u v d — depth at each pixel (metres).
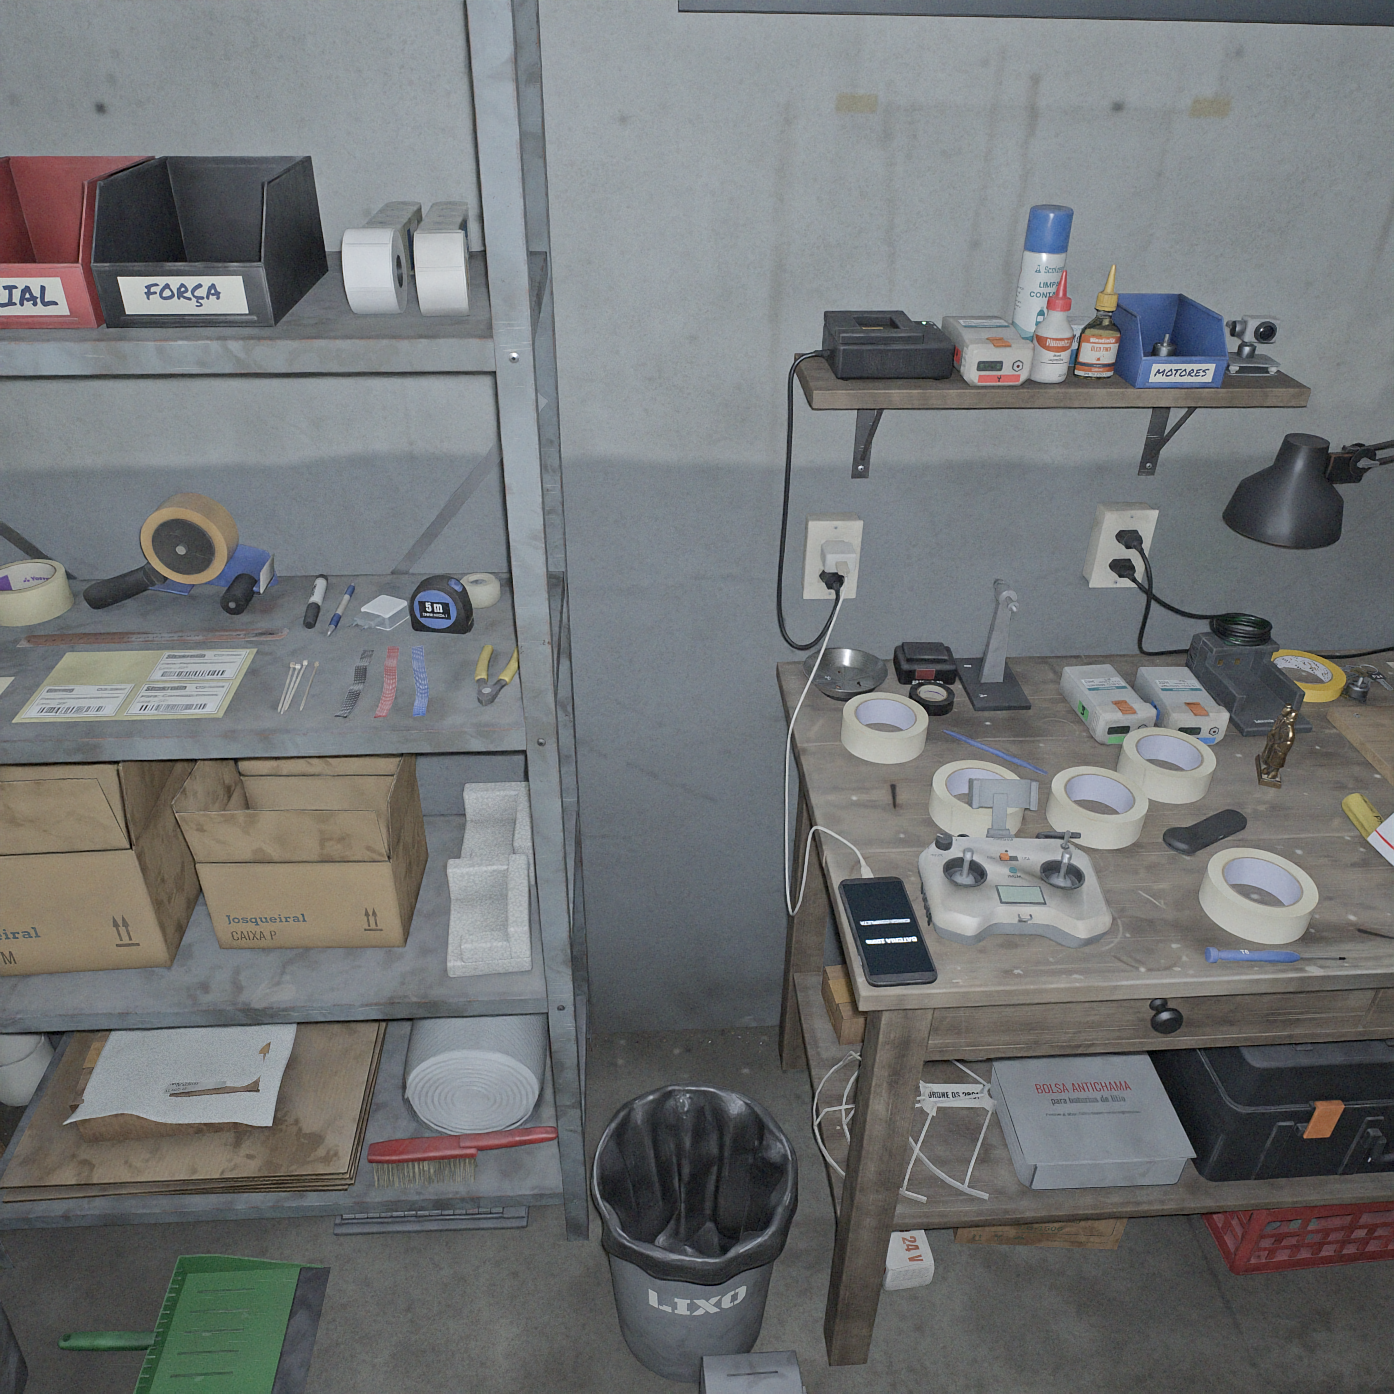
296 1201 1.653
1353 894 1.246
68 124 1.236
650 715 1.708
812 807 1.371
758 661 1.669
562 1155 1.617
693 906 1.924
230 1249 1.712
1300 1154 1.523
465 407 1.436
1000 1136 1.613
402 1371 1.565
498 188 0.928
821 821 1.343
